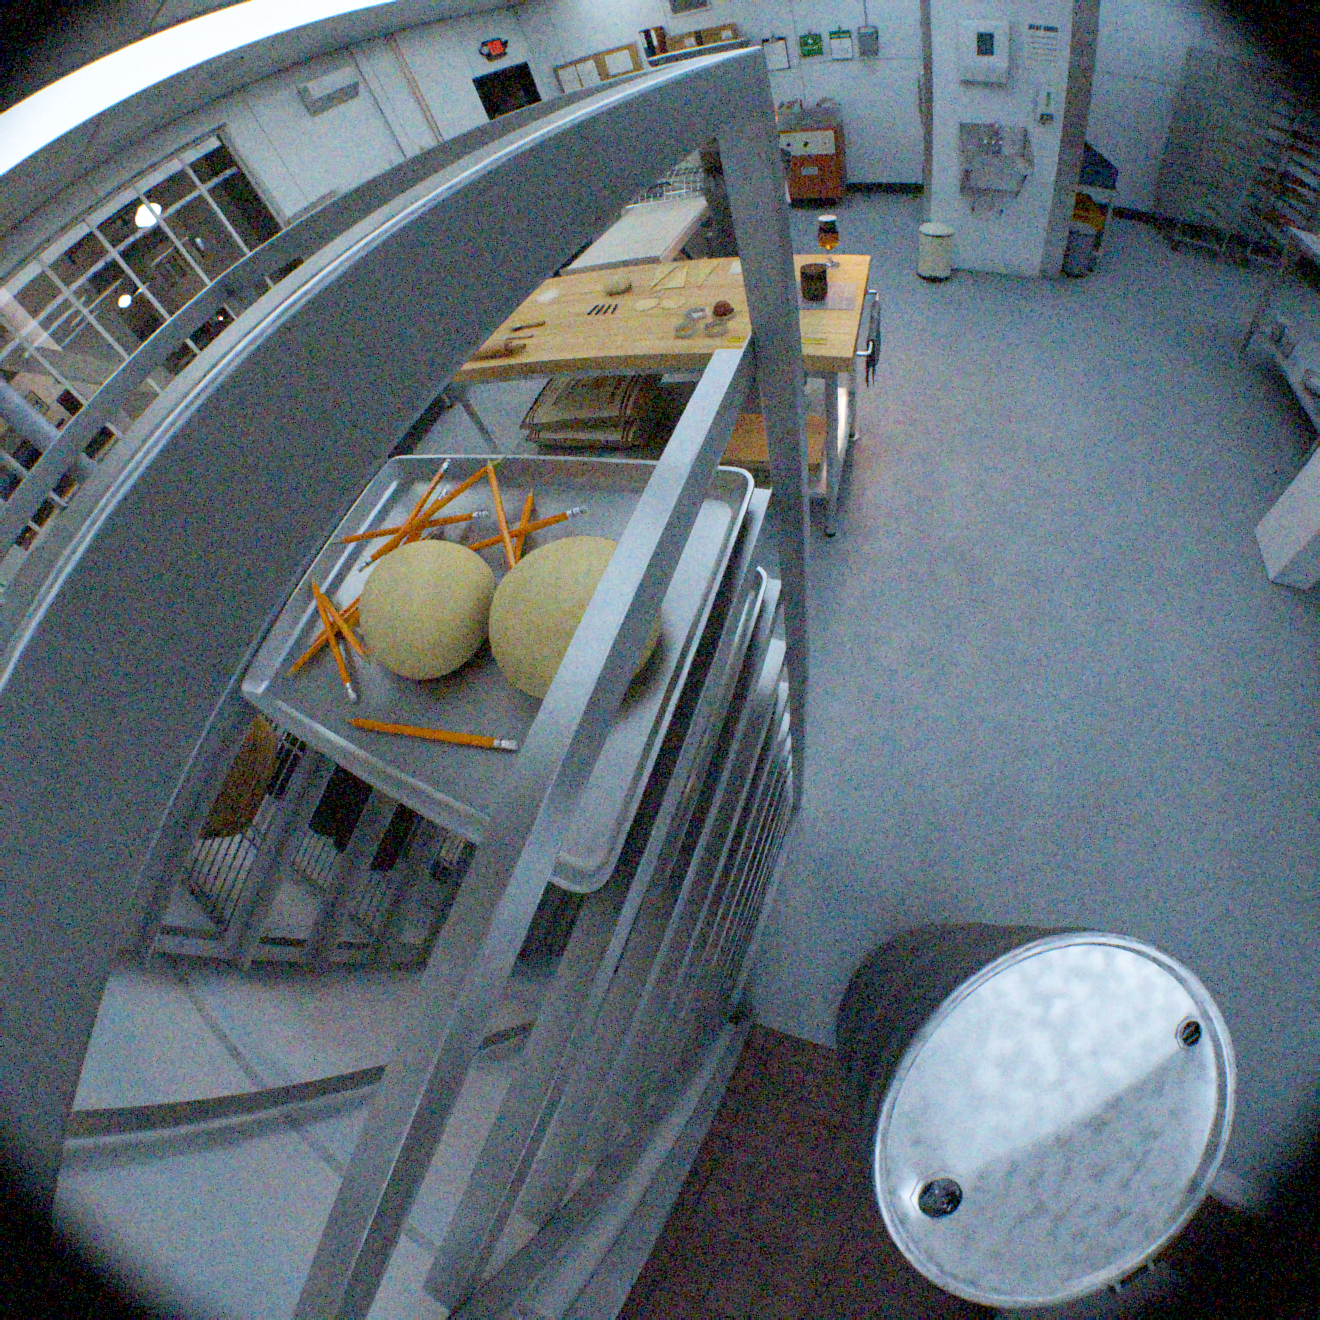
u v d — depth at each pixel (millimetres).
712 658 356
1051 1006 550
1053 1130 448
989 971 594
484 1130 426
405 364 62
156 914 366
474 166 62
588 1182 331
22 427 248
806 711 795
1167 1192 314
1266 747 1127
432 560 377
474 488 530
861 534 2062
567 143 75
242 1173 212
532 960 1209
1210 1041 414
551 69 3795
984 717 1561
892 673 1736
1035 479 1956
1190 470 1727
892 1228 429
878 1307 708
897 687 1706
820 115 3235
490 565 461
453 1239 189
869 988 1042
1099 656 1518
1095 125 2510
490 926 149
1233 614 1381
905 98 3131
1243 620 1354
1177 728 1298
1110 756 1350
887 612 1857
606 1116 413
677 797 311
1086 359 2239
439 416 3567
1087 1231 334
